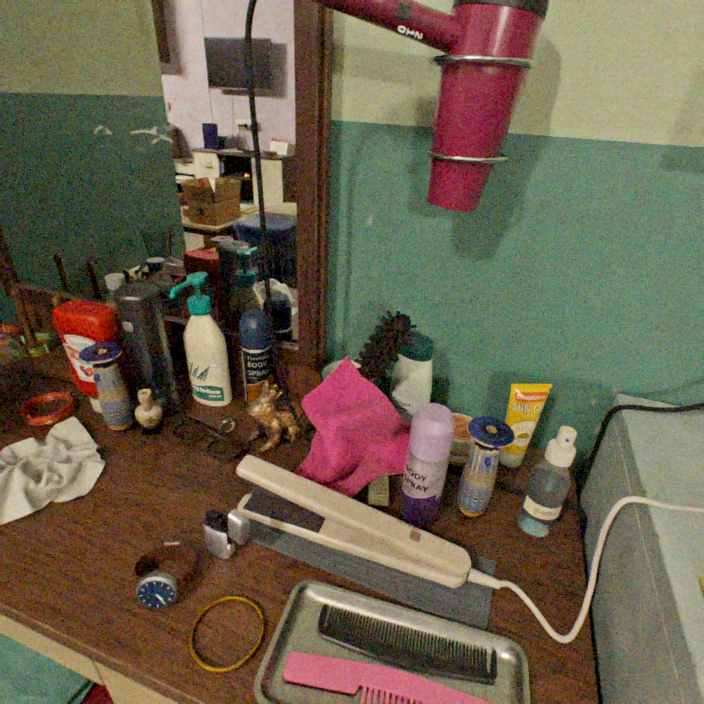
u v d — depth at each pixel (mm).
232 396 732
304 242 597
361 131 552
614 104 458
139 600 421
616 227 508
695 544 381
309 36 481
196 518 522
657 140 459
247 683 380
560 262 545
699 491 435
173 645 403
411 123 529
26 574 453
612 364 581
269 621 425
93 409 686
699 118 441
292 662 388
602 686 429
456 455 609
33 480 520
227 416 687
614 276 532
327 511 465
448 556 452
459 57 384
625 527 458
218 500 546
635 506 446
